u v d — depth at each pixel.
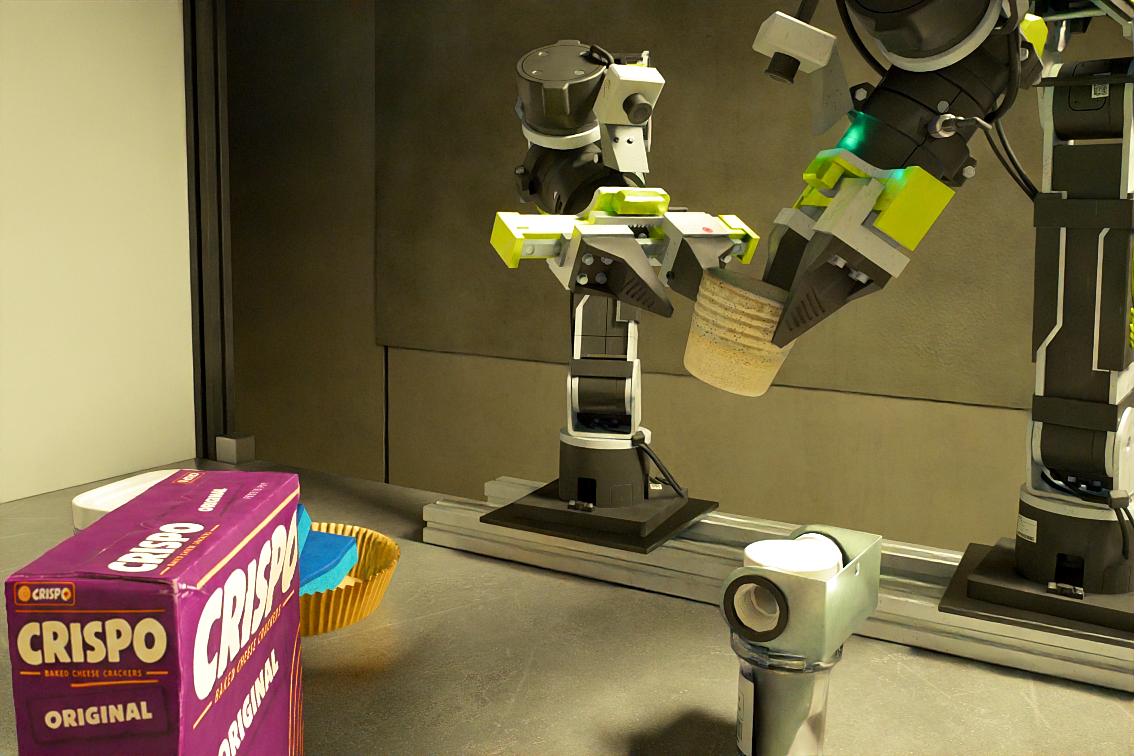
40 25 1.157
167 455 1.368
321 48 1.785
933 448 1.324
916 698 0.722
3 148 1.131
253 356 1.958
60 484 1.229
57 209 1.195
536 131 0.672
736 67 1.402
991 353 1.273
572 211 0.661
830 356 1.379
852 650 0.803
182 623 0.348
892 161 0.508
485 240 1.648
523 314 1.626
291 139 1.845
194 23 1.328
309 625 0.801
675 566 0.909
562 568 0.970
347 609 0.818
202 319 1.382
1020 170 0.779
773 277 0.577
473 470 1.715
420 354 1.746
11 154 1.140
